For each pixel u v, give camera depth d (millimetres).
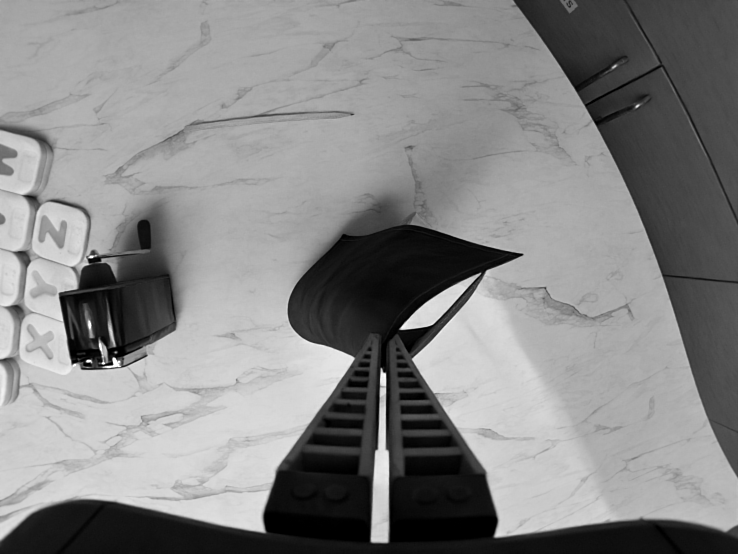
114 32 345
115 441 373
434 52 382
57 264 346
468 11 382
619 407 431
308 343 388
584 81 523
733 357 566
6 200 326
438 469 79
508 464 419
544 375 415
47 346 352
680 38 372
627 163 592
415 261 230
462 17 382
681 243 562
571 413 423
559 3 491
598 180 408
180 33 354
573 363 418
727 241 465
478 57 386
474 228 396
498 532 426
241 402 385
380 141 383
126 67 350
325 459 79
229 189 372
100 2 341
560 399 419
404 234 284
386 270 226
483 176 394
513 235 401
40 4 335
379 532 410
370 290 211
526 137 396
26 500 366
